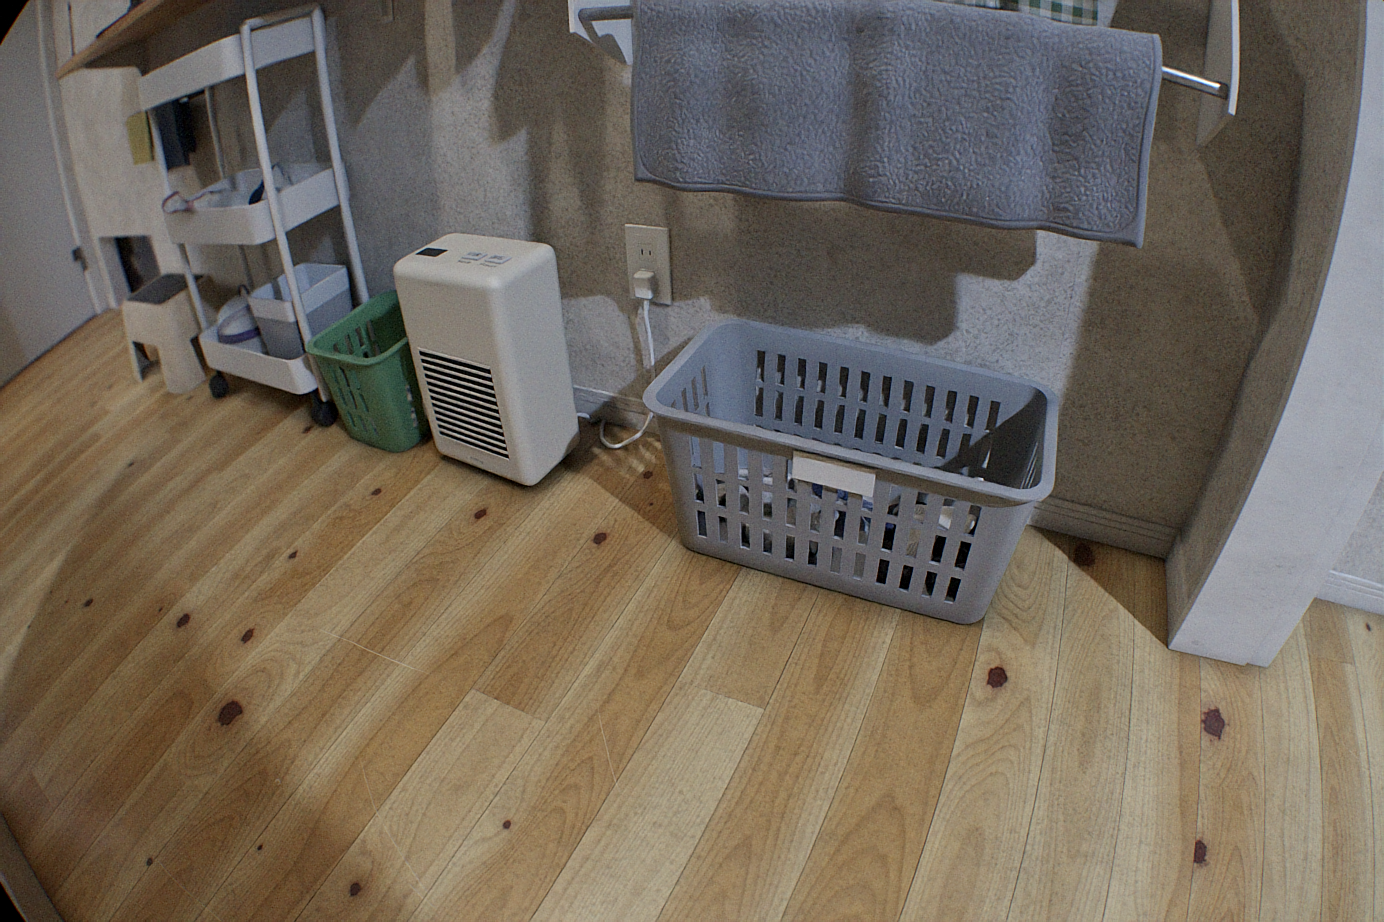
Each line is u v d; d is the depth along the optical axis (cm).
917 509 97.1
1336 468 58.4
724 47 68.6
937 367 93.4
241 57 85.1
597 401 125.1
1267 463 62.9
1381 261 44.7
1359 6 33.8
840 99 67.8
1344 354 52.0
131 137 130.2
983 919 58.2
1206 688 76.3
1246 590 72.1
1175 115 63.1
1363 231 44.5
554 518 107.7
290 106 114.5
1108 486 94.4
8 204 144.9
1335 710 68.3
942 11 58.1
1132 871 59.0
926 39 60.1
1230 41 47.1
